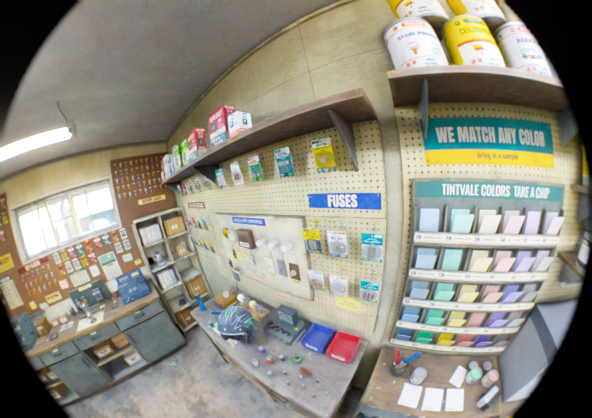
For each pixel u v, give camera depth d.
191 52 0.609
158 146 1.864
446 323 0.483
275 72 0.725
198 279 2.132
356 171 0.639
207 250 1.780
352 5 0.371
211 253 1.728
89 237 1.141
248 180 1.036
